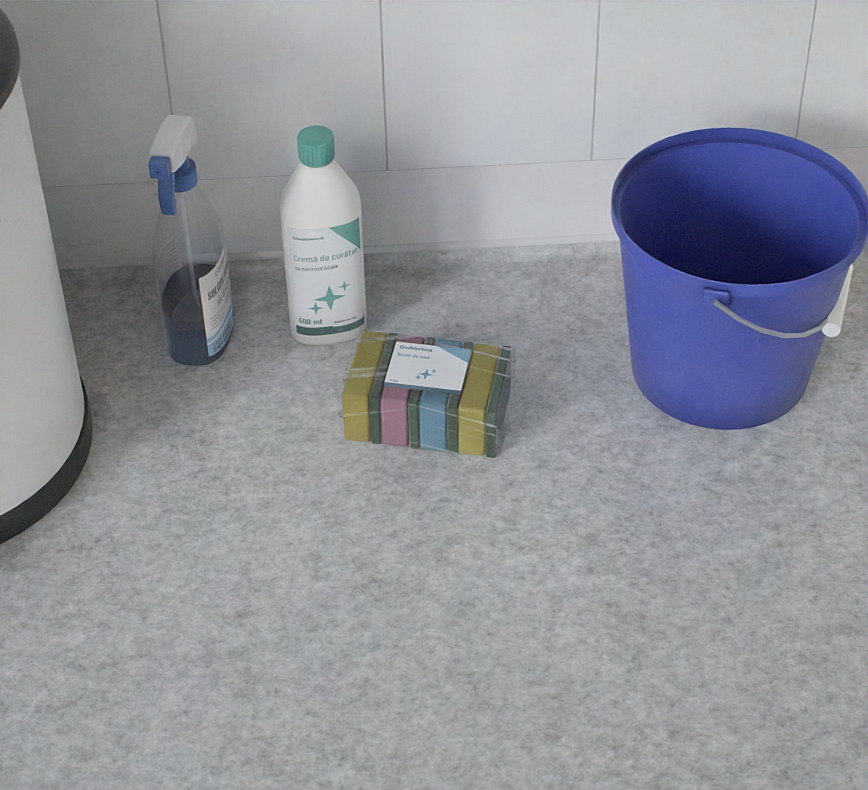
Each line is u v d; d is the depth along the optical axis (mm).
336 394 1754
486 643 1535
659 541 1614
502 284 1867
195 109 1743
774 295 1557
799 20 1718
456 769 1445
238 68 1714
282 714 1486
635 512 1639
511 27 1703
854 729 1468
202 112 1745
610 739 1464
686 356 1644
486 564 1598
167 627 1552
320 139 1656
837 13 1716
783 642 1532
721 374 1647
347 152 1788
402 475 1676
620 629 1544
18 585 1587
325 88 1736
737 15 1710
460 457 1691
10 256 1473
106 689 1506
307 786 1436
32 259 1509
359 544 1616
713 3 1700
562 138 1793
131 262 1869
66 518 1643
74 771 1449
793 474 1670
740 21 1715
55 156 1769
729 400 1673
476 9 1688
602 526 1628
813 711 1481
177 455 1698
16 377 1537
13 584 1588
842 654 1522
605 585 1579
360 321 1796
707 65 1746
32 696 1502
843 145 1821
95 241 1853
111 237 1851
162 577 1592
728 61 1744
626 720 1477
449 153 1797
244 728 1476
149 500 1657
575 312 1834
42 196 1539
